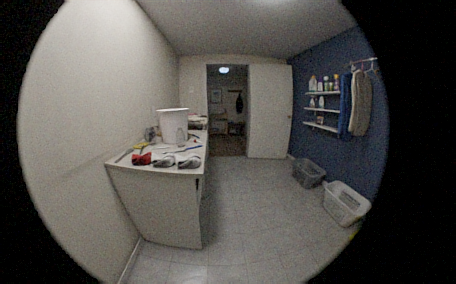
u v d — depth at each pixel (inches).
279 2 23.63
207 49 73.84
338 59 31.06
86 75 15.29
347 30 19.67
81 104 15.08
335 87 34.68
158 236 25.96
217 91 166.82
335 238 15.42
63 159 10.92
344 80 22.52
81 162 14.61
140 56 34.20
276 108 79.41
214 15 37.33
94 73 17.23
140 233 26.72
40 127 7.29
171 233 24.77
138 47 31.94
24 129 4.81
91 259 8.43
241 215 40.35
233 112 172.11
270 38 51.06
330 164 41.51
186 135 36.59
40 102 7.09
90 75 16.29
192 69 85.80
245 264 19.78
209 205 47.96
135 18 26.02
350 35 19.37
